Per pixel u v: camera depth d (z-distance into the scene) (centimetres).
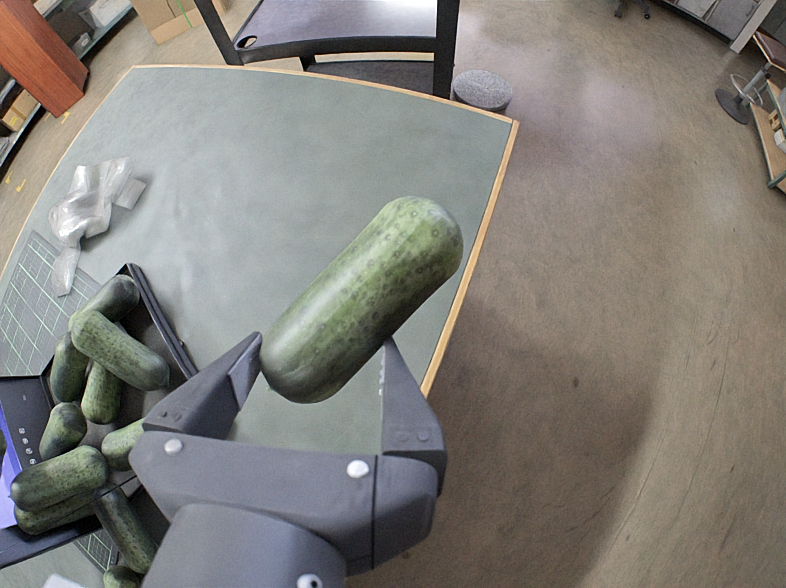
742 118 144.5
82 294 43.4
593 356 112.3
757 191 129.5
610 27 173.2
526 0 182.5
